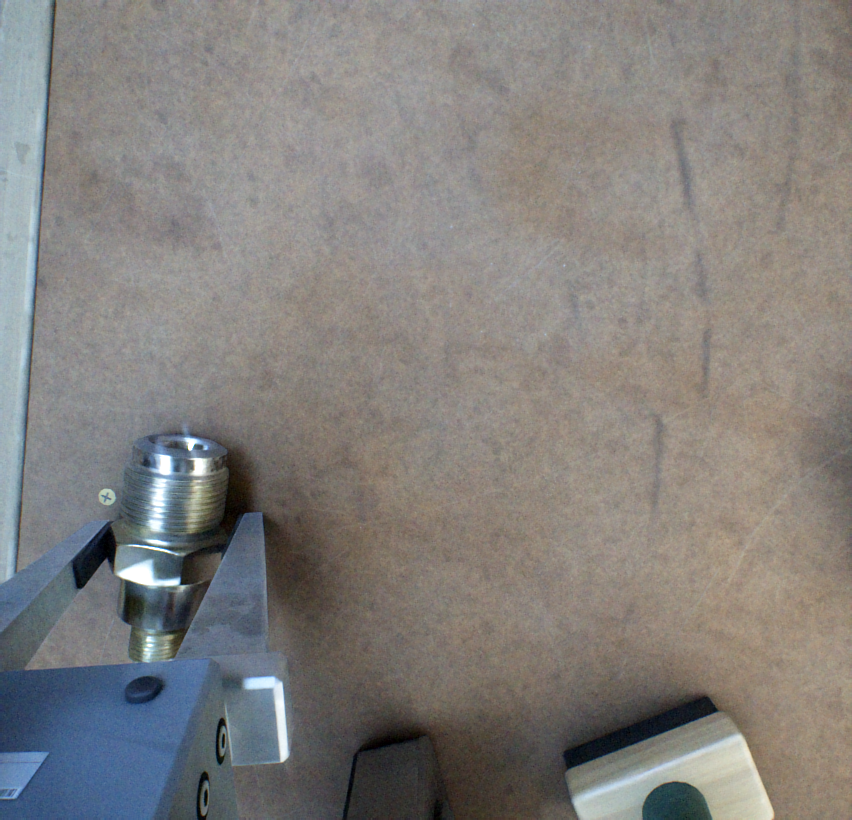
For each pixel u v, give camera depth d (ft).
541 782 0.893
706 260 0.809
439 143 0.797
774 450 0.836
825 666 0.869
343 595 0.866
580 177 0.800
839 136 0.790
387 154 0.799
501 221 0.807
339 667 0.878
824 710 0.876
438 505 0.850
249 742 0.513
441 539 0.855
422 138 0.797
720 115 0.789
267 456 0.845
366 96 0.792
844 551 0.850
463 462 0.843
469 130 0.795
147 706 0.424
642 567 0.856
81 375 0.836
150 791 0.361
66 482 0.852
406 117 0.794
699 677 0.873
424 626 0.869
